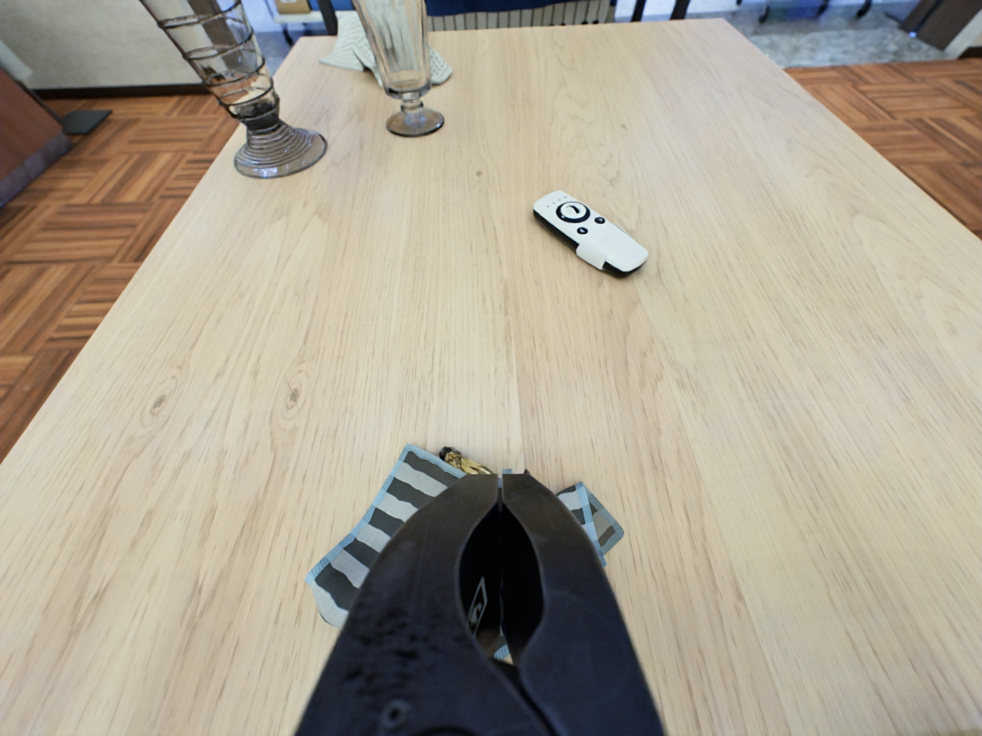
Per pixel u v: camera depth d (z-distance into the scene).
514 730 0.051
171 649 0.156
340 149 0.379
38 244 1.407
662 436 0.203
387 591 0.074
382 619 0.068
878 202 0.310
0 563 0.176
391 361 0.234
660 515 0.180
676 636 0.155
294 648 0.155
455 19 0.824
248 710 0.145
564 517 0.099
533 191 0.331
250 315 0.258
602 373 0.226
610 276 0.271
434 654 0.061
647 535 0.176
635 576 0.167
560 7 0.814
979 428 0.201
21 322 1.193
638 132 0.384
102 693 0.149
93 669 0.153
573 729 0.051
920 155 1.597
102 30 1.842
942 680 0.145
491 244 0.293
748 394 0.215
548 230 0.301
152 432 0.211
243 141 0.393
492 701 0.054
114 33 1.854
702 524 0.178
